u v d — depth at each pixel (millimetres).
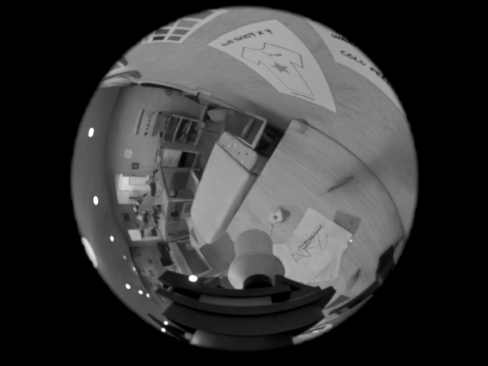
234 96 618
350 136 209
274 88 245
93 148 528
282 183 476
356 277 174
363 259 204
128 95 1062
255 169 1680
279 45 69
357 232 264
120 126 1354
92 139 405
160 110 1884
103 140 965
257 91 339
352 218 289
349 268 240
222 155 769
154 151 2338
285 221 460
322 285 299
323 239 351
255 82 260
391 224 133
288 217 453
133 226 2832
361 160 275
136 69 153
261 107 602
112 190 1814
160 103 1782
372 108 60
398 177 73
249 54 119
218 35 66
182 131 2510
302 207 420
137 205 1398
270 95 319
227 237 2027
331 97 128
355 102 87
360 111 94
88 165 414
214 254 2304
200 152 2595
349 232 288
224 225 790
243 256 124
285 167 469
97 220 618
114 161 1610
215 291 51
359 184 281
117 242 1536
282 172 477
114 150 1496
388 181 145
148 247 3753
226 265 2060
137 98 1306
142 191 3104
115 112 1027
